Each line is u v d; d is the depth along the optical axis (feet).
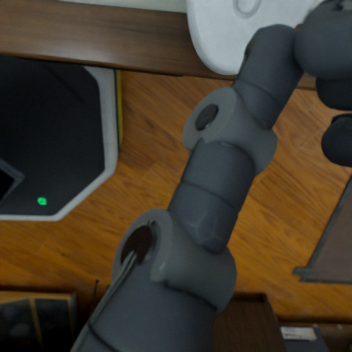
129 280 0.228
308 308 5.163
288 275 4.698
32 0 0.484
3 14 0.493
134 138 3.380
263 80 0.264
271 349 4.083
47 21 0.500
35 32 0.508
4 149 2.499
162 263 0.221
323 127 3.399
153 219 0.254
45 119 2.377
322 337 5.225
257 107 0.265
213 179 0.250
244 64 0.272
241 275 4.661
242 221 4.084
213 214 0.247
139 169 3.592
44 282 4.571
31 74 2.194
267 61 0.264
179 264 0.227
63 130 2.431
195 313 0.220
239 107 0.256
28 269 4.412
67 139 2.473
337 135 0.320
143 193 3.777
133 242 0.254
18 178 2.620
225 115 0.255
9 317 4.405
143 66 0.544
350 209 4.026
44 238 4.110
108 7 0.493
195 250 0.238
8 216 2.868
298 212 4.037
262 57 0.266
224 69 0.463
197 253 0.239
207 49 0.446
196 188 0.250
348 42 0.208
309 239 4.307
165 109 3.218
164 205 3.889
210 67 0.466
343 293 4.985
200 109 0.289
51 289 4.660
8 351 4.884
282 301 5.036
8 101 2.291
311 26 0.225
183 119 3.284
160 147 3.449
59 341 5.021
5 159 2.548
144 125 3.303
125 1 0.487
